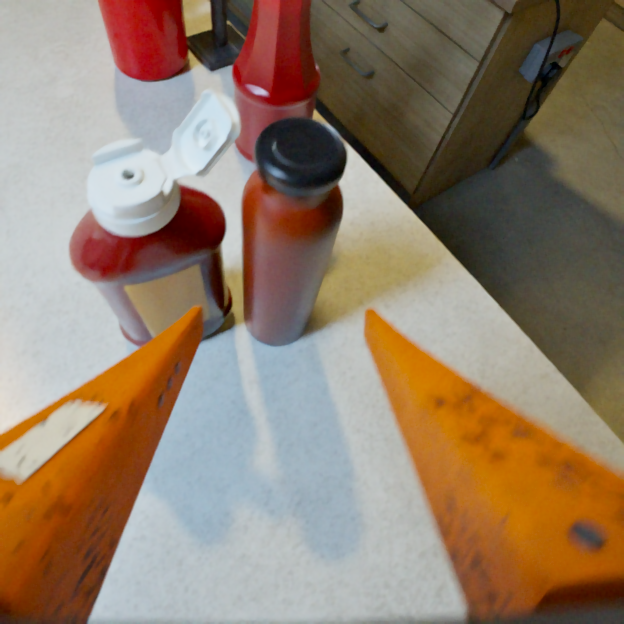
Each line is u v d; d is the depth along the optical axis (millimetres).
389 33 1079
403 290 384
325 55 1338
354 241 405
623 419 1110
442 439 87
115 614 248
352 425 322
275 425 317
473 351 362
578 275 1330
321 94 1457
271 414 320
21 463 69
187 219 222
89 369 321
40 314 338
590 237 1413
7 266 355
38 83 465
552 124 1685
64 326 335
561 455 75
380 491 301
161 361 117
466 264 1305
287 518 287
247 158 428
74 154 421
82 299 348
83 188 402
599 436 336
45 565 55
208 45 508
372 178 446
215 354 338
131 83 479
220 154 196
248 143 412
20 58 483
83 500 68
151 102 467
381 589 270
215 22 482
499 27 841
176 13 436
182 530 276
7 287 346
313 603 263
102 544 74
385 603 267
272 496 292
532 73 1002
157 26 428
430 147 1151
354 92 1307
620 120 1757
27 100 451
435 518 88
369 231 412
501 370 356
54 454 72
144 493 284
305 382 335
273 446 309
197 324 162
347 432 319
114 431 83
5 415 298
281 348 346
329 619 259
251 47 343
